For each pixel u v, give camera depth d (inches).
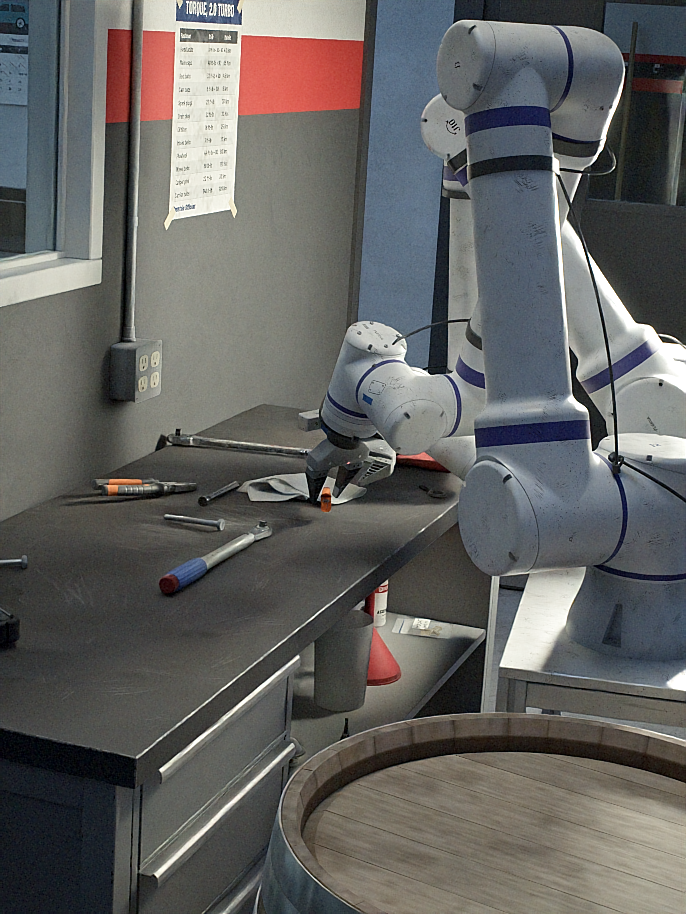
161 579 97.12
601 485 90.12
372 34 162.53
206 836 86.99
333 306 164.32
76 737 77.65
